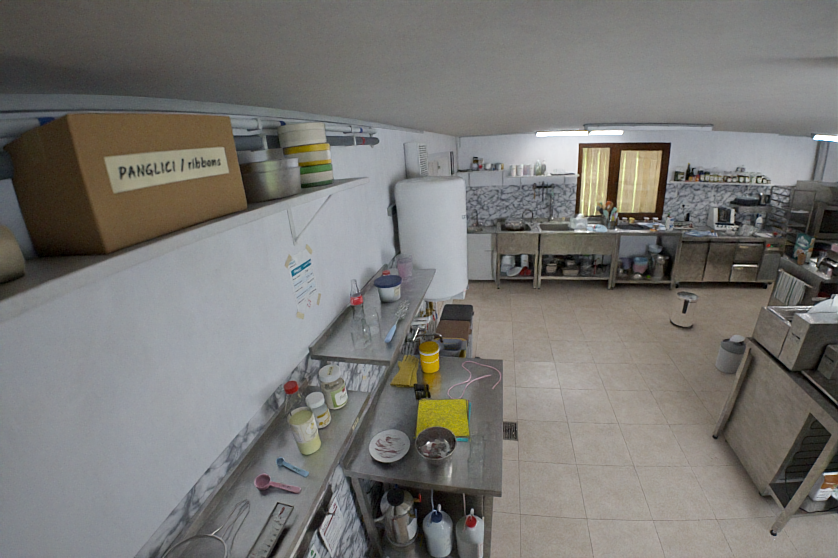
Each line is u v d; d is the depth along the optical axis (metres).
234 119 0.743
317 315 1.223
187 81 0.506
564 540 1.747
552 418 2.672
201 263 0.711
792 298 2.975
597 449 2.326
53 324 0.413
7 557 0.299
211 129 0.475
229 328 0.796
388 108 1.233
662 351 3.336
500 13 0.379
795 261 3.055
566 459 2.283
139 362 0.558
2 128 0.309
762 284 4.535
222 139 0.499
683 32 0.419
